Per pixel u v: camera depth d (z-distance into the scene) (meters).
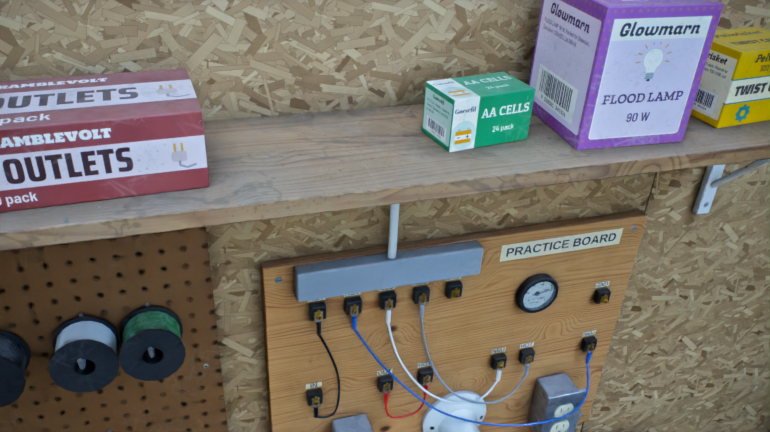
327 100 0.792
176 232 0.796
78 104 0.592
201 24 0.707
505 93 0.702
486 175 0.668
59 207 0.589
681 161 0.731
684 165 0.735
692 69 0.706
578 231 0.992
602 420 1.300
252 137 0.726
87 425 0.908
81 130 0.564
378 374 1.026
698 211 1.055
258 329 0.940
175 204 0.600
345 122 0.769
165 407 0.938
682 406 1.356
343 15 0.745
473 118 0.700
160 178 0.608
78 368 0.798
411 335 1.004
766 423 1.491
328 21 0.744
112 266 0.795
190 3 0.693
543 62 0.775
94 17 0.674
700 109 0.808
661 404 1.330
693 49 0.693
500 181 0.673
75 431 0.908
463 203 0.929
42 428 0.889
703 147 0.743
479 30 0.802
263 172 0.658
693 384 1.326
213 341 0.896
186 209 0.593
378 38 0.771
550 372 1.145
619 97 0.703
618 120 0.718
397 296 0.956
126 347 0.792
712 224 1.099
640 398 1.299
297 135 0.734
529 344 1.091
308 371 0.981
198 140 0.601
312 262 0.883
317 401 0.996
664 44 0.682
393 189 0.641
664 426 1.376
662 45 0.682
